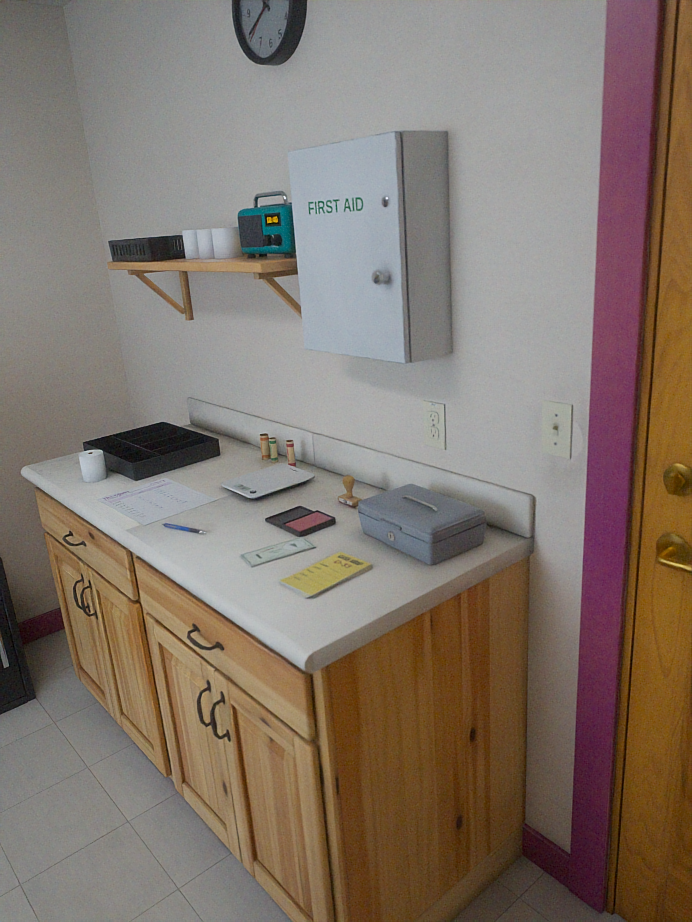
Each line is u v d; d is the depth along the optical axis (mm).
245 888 1869
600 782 1623
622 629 1486
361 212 1543
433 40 1469
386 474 1909
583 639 1553
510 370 1538
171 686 1839
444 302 1599
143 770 2302
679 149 1167
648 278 1257
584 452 1450
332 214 1614
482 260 1519
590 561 1486
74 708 2627
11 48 2589
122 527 1818
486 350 1573
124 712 2233
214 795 1806
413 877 1599
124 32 2382
